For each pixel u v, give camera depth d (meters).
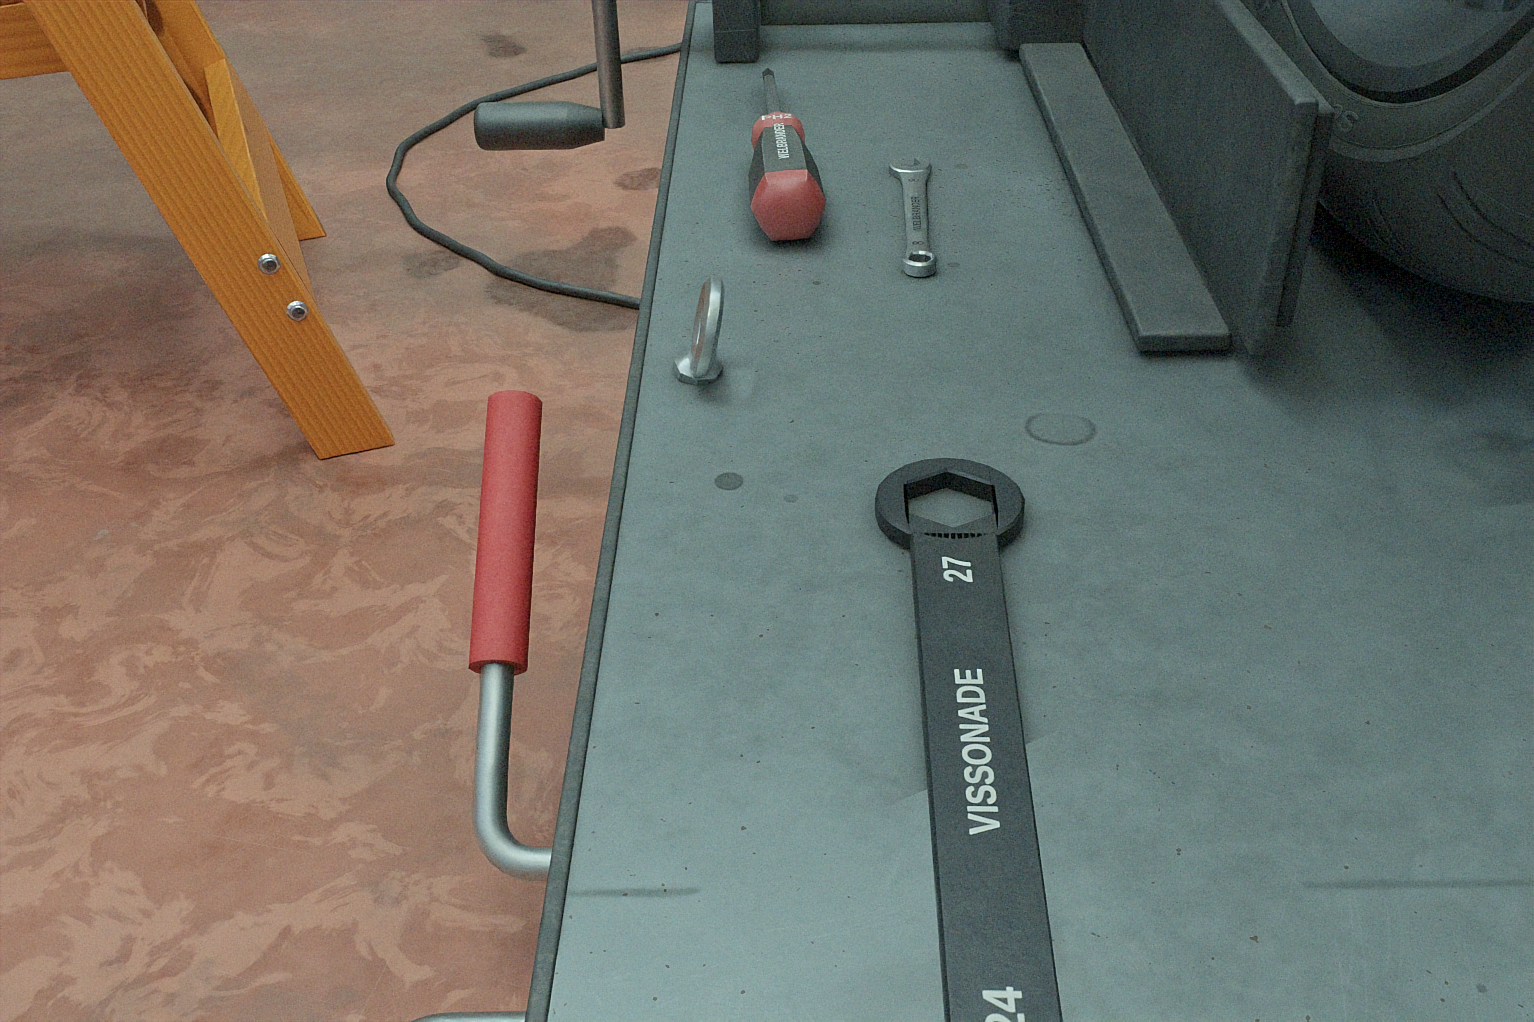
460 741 0.810
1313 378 0.543
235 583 0.928
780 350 0.567
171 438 1.068
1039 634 0.428
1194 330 0.551
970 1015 0.315
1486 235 0.478
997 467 0.499
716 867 0.359
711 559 0.460
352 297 1.244
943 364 0.556
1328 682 0.409
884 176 0.702
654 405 0.535
